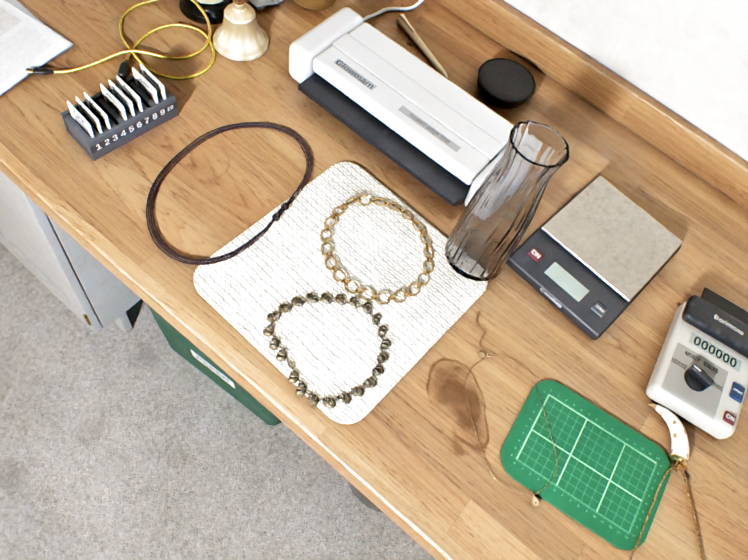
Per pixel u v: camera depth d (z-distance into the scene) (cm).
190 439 142.1
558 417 75.0
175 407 145.0
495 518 68.7
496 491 70.1
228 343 73.5
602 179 90.4
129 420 142.1
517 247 86.4
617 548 69.1
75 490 133.4
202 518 134.8
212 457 141.0
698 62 88.5
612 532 69.5
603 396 77.7
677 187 96.4
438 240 84.5
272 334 74.3
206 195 82.7
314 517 138.3
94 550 128.4
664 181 96.5
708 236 92.6
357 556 135.9
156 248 77.9
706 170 96.4
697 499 73.2
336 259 80.6
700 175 97.6
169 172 83.5
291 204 83.6
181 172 83.8
